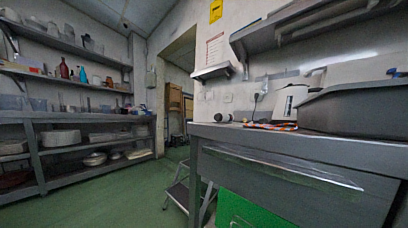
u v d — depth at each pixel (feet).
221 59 2.806
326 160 0.496
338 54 1.482
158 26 4.858
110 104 5.517
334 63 1.392
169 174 4.572
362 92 0.456
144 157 5.405
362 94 0.457
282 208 0.669
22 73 2.875
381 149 0.389
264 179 0.732
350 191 0.411
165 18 4.415
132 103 6.033
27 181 2.847
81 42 4.321
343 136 0.525
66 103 4.217
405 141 0.420
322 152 0.503
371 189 0.431
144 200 3.046
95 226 2.206
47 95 3.790
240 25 2.389
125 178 4.054
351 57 1.406
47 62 3.687
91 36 4.543
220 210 1.867
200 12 3.128
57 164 3.928
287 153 0.602
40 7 3.391
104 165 4.112
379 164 0.394
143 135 5.330
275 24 1.473
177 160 6.119
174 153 7.260
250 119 2.387
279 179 0.670
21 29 2.899
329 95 0.567
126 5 3.934
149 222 2.400
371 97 0.442
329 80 1.410
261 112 2.219
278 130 0.699
